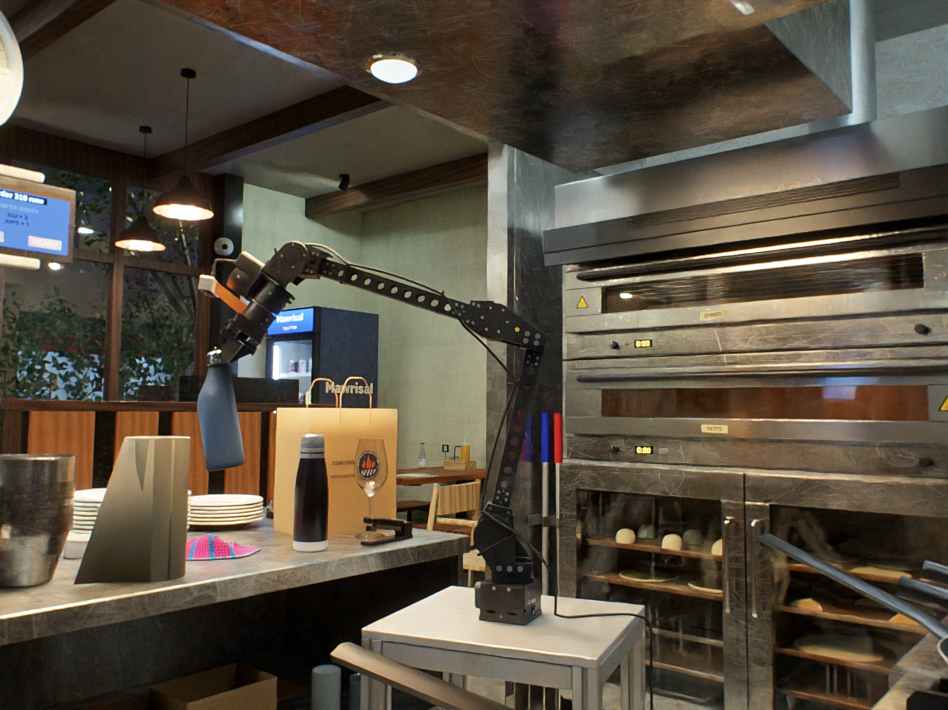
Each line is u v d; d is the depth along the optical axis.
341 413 1.958
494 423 3.231
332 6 1.721
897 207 2.239
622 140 2.556
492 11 1.738
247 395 4.248
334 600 2.202
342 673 2.088
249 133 5.083
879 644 2.619
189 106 4.852
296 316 6.267
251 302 1.529
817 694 2.534
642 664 1.553
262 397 4.319
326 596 2.224
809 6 1.506
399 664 0.481
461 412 6.517
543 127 2.445
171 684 1.593
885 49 3.487
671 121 2.386
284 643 2.325
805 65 2.000
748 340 2.596
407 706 1.859
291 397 4.464
